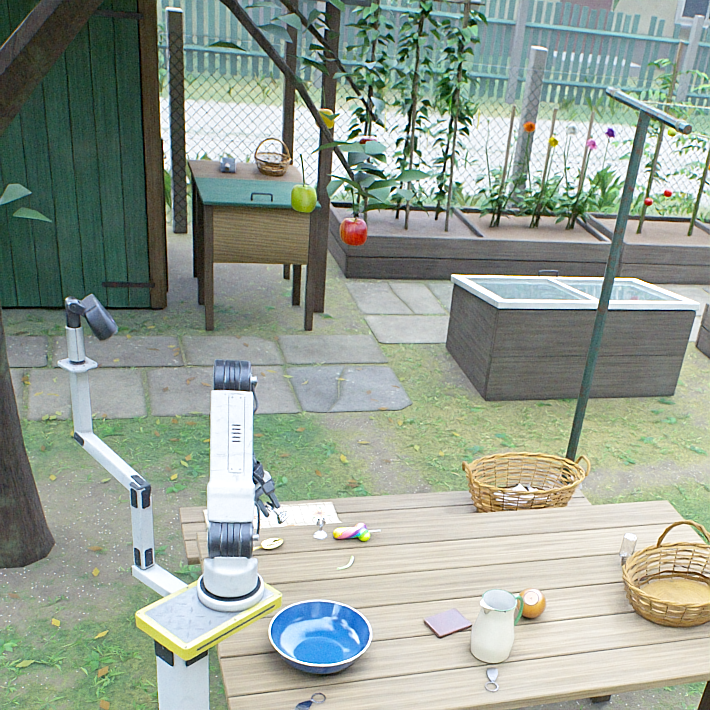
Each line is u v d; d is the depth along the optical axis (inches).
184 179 267.90
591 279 234.82
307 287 224.45
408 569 106.09
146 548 82.77
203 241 226.47
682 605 100.06
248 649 91.97
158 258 221.32
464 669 93.75
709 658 100.28
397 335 235.16
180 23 247.01
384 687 90.17
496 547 111.98
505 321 202.38
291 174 235.77
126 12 192.55
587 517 120.21
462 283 218.16
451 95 252.75
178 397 194.14
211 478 76.53
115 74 198.08
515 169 297.76
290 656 91.37
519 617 96.61
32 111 196.91
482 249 271.42
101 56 195.51
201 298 233.73
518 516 118.22
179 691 79.31
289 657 87.65
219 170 230.13
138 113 203.23
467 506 141.26
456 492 144.11
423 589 103.46
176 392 195.80
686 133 140.41
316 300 238.69
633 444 204.23
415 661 93.76
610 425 210.05
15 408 135.39
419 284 267.16
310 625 94.94
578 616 103.20
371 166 97.39
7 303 215.81
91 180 207.45
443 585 104.53
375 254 262.30
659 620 102.73
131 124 203.95
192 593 80.65
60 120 199.45
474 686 91.94
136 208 213.43
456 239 267.32
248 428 77.12
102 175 207.66
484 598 94.00
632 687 95.81
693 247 292.90
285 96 253.96
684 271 296.60
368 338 231.21
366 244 259.96
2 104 109.13
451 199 276.72
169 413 188.23
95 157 205.24
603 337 212.34
